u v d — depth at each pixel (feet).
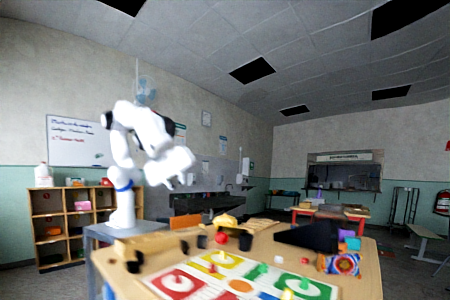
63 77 6.086
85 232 3.478
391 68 5.708
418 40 4.364
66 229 5.922
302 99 10.610
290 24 5.040
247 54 7.035
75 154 6.751
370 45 4.886
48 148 6.179
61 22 5.316
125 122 2.621
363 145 11.070
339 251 1.722
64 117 6.301
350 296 1.047
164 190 9.645
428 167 7.943
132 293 1.234
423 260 5.215
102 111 7.131
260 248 2.064
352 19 4.090
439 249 6.184
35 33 5.257
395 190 9.699
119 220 3.443
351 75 7.080
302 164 14.983
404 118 8.585
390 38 4.400
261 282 1.263
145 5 4.888
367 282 1.177
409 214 8.908
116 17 5.329
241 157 13.730
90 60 6.503
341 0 3.607
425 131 7.819
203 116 10.584
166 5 4.873
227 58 7.433
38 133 5.960
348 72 6.919
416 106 7.951
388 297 3.689
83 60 6.358
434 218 7.913
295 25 5.031
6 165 5.559
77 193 6.934
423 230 5.671
